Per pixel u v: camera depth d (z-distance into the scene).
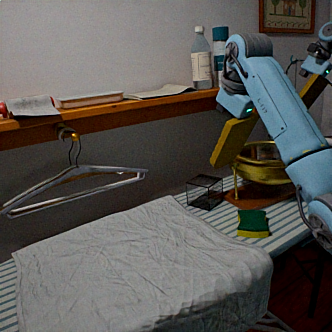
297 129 0.429
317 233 0.377
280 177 0.698
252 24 1.095
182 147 1.071
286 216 0.694
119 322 0.427
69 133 0.678
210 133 1.130
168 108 0.967
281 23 1.175
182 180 1.116
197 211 0.761
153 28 0.876
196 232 0.658
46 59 0.735
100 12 0.776
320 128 1.587
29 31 0.694
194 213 0.752
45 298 0.490
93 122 0.836
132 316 0.437
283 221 0.673
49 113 0.603
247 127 0.622
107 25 0.797
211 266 0.539
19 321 0.442
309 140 0.419
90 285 0.517
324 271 1.583
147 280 0.519
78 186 0.885
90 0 0.752
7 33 0.669
